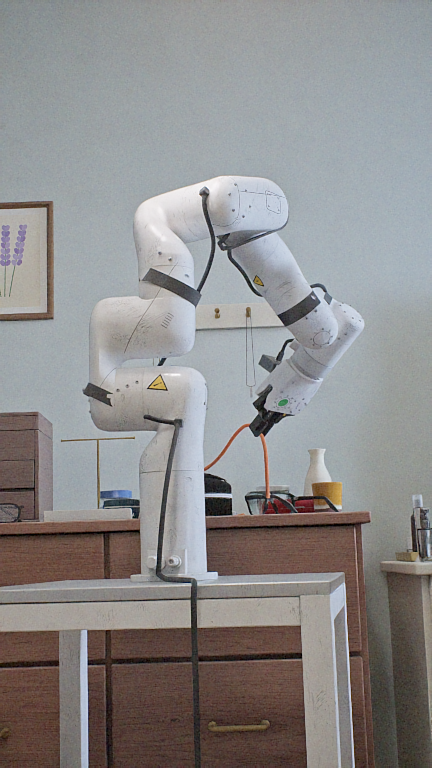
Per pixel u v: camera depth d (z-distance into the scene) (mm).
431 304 2462
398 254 2484
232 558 1897
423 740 1954
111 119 2553
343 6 2595
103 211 2513
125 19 2597
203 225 1524
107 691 1878
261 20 2591
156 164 2531
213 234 1511
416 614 1983
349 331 1828
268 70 2569
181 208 1533
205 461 2406
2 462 2113
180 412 1446
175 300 1480
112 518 1959
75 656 1654
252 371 2441
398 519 2377
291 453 2406
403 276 2474
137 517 2092
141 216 1532
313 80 2562
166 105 2557
